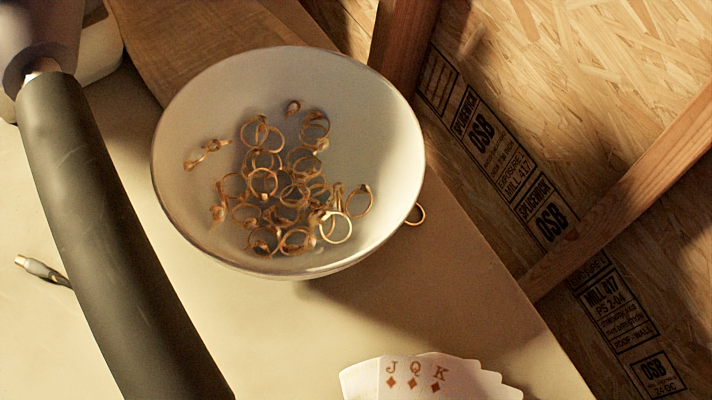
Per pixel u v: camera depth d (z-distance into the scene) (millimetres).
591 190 638
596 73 546
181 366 184
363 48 1011
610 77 530
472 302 352
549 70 612
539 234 780
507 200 819
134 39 424
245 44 440
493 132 774
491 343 340
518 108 699
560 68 594
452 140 886
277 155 365
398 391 304
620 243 625
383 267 359
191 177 336
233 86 350
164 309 196
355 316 341
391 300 348
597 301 712
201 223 323
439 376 310
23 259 323
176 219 288
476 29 698
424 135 961
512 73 677
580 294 744
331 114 371
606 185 609
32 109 226
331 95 365
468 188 908
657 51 455
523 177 758
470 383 309
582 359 802
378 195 348
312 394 314
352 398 310
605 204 506
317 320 337
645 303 620
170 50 430
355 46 1036
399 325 341
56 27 252
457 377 310
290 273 268
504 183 807
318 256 330
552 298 816
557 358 338
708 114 348
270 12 463
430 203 386
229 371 315
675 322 577
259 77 355
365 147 364
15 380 290
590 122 589
